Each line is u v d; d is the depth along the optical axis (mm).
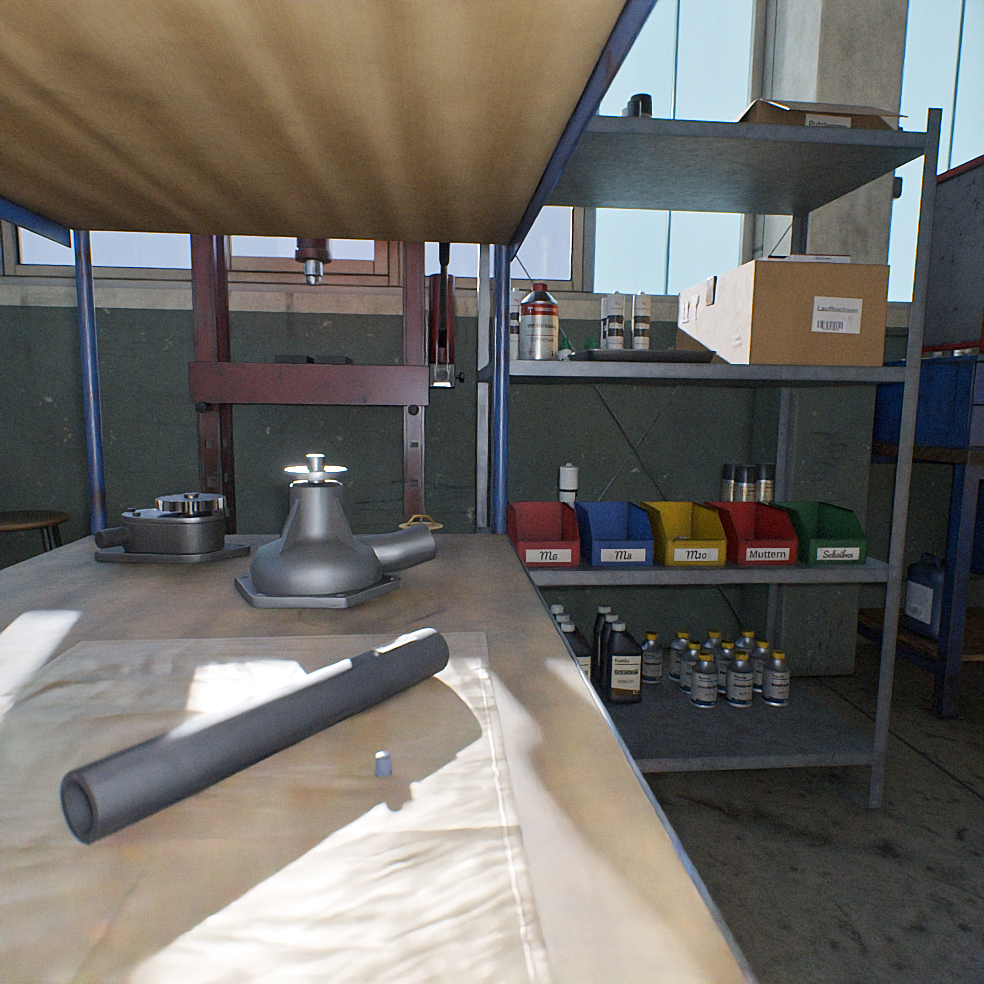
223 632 692
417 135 694
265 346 2671
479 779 427
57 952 290
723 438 2881
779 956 1313
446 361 2320
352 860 350
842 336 1690
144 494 2700
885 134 1589
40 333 2593
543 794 413
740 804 1811
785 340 1676
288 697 453
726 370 1625
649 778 1931
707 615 2973
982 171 2256
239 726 418
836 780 1934
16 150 752
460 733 486
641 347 2034
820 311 1673
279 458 2729
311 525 822
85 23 494
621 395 2819
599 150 1644
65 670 587
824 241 2461
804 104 1697
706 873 1543
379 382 2284
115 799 354
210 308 2225
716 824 1724
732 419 2874
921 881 1526
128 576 904
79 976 278
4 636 672
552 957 292
